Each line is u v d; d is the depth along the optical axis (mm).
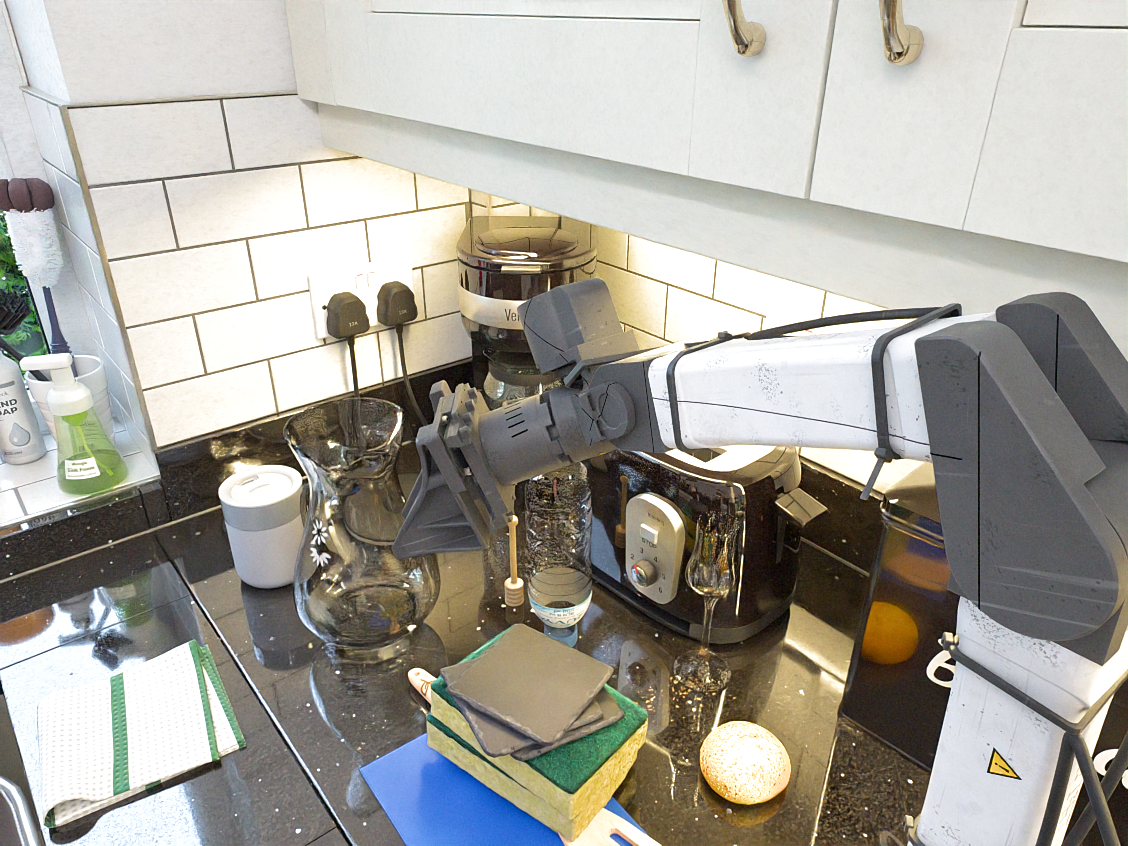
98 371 1011
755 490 755
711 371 448
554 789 597
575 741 623
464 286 948
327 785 679
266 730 730
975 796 388
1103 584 291
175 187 890
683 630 830
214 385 998
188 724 729
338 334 1039
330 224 1018
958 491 326
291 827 645
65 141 840
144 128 851
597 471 848
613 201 610
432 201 1095
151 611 872
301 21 873
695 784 680
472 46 653
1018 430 300
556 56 580
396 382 1154
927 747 684
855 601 887
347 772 690
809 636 838
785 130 454
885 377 358
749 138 474
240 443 1037
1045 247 388
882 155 414
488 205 1099
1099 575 292
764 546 779
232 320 983
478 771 658
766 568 793
